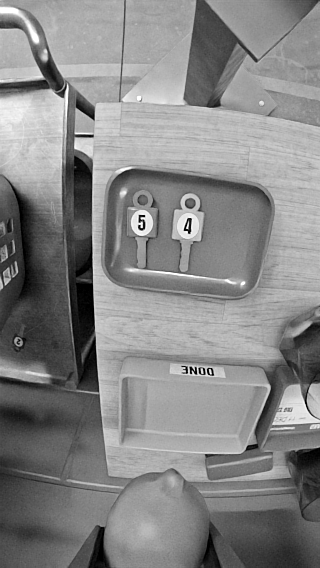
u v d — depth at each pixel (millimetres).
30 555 283
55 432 481
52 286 465
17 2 806
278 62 872
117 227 251
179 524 88
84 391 601
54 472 401
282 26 270
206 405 327
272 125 219
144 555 82
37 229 429
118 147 231
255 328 293
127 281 262
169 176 230
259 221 245
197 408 329
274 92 917
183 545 84
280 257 264
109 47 869
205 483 407
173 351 305
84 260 821
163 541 83
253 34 275
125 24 837
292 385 310
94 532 103
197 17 397
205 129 223
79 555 88
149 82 911
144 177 234
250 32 275
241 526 336
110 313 290
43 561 279
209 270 266
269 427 306
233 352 305
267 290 277
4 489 356
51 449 443
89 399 581
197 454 374
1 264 350
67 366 526
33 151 383
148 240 257
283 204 245
